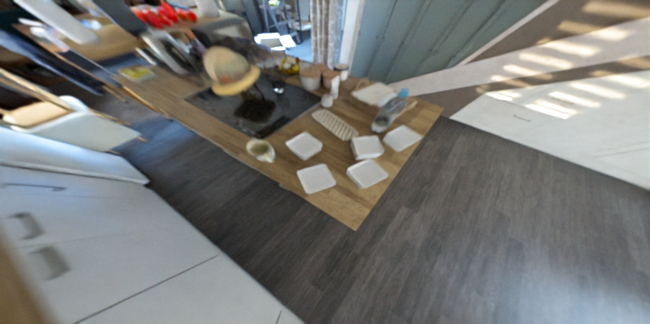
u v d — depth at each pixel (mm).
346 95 894
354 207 544
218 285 797
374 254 1176
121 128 1420
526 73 1327
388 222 1306
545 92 1364
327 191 572
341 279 1086
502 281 1114
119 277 580
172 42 782
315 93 894
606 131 1370
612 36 985
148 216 971
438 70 1667
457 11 1244
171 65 857
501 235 1283
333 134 727
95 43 783
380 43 1742
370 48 1845
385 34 1642
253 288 917
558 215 1393
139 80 880
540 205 1438
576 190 1538
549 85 1315
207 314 637
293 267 1114
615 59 1048
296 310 992
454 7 1235
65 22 699
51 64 1411
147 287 603
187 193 1378
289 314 961
